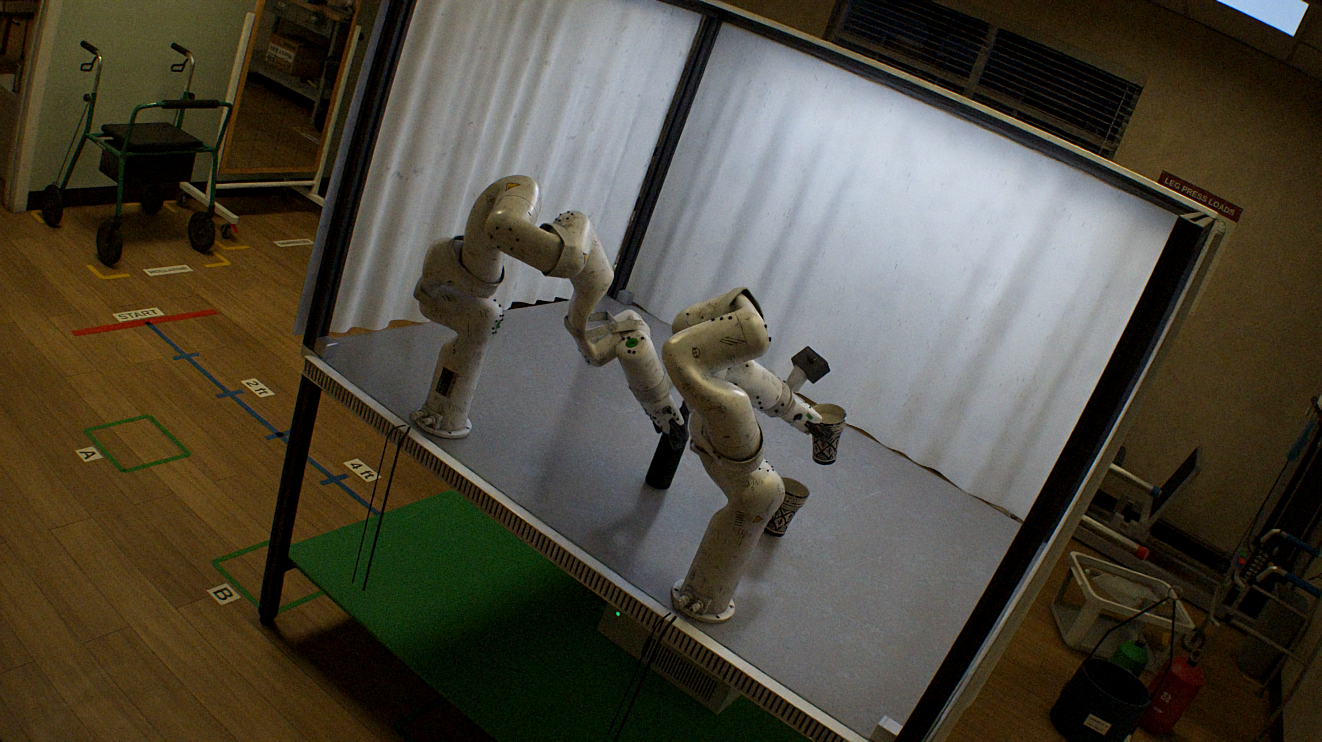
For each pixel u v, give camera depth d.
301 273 4.724
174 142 4.152
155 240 4.456
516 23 2.362
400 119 2.197
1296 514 4.678
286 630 2.550
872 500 2.562
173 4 4.406
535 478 2.087
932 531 2.512
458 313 2.023
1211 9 4.346
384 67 2.014
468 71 2.319
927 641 2.014
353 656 2.563
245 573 2.689
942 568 2.341
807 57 2.914
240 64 4.564
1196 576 4.910
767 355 3.120
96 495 2.707
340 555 2.574
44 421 2.904
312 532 2.981
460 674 2.333
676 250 3.217
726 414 1.617
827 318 3.008
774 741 2.497
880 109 2.821
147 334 3.660
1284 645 4.120
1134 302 2.544
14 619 2.132
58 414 2.970
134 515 2.705
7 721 1.843
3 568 2.264
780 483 1.755
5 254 3.758
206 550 2.707
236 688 2.288
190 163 4.322
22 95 3.952
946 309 2.801
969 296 2.770
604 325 2.000
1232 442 5.164
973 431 2.818
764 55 2.972
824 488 2.531
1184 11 4.760
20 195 4.130
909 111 2.779
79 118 4.252
